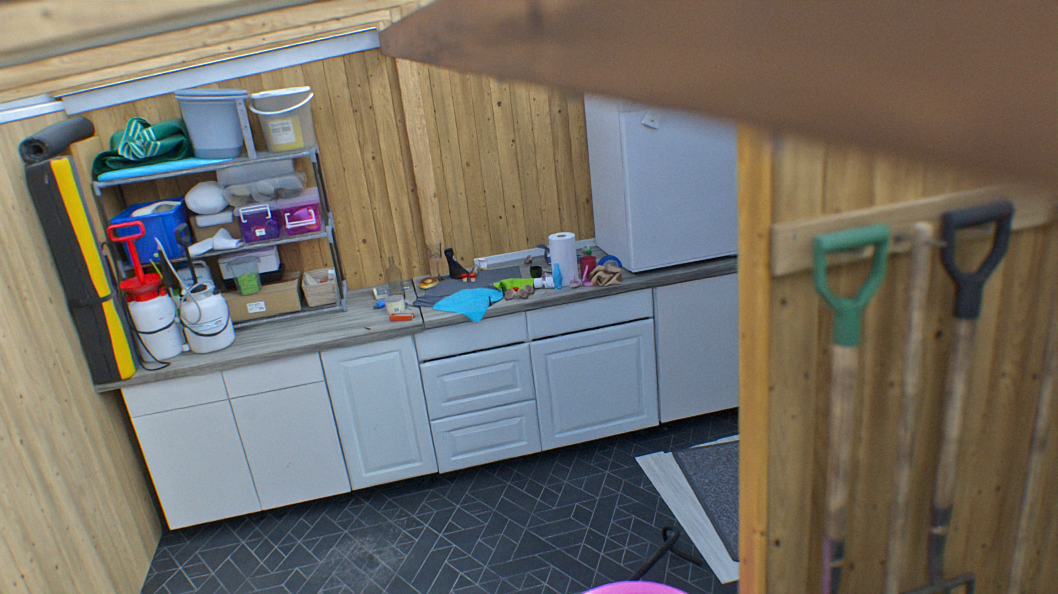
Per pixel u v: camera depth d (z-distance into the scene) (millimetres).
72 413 2808
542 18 510
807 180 1191
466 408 3486
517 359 3460
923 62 175
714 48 276
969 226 1204
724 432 3796
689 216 3447
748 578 1499
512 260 3963
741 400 1383
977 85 160
